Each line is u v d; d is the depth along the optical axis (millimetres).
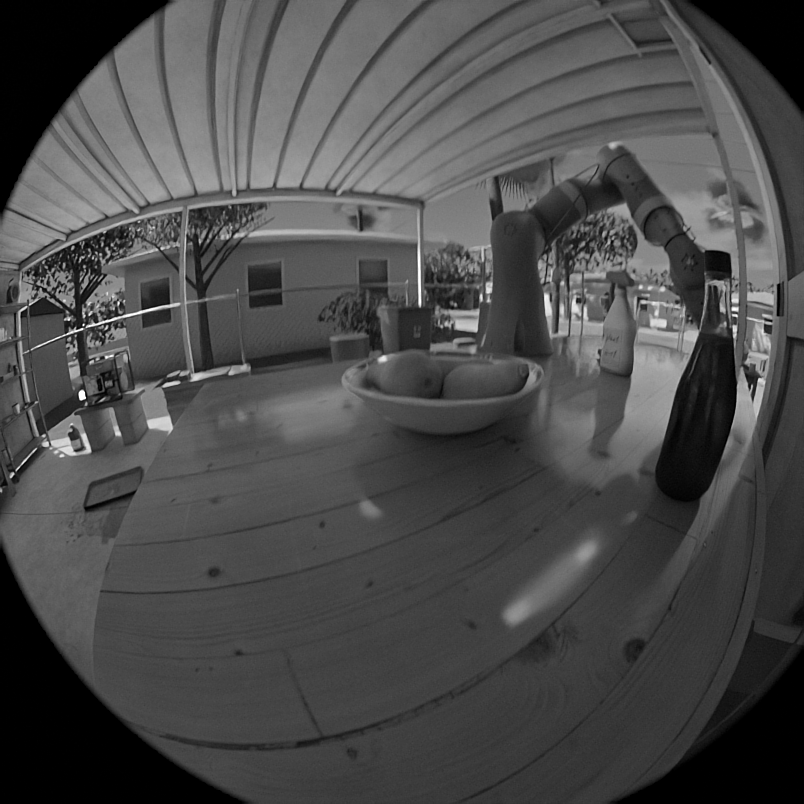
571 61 691
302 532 176
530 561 151
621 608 100
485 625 110
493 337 835
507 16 462
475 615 117
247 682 60
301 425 358
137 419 1715
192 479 215
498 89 1101
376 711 62
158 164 1048
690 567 106
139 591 78
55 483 669
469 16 494
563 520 183
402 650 97
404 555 163
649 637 75
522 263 734
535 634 100
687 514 153
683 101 581
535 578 137
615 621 94
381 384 307
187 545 136
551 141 1657
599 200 634
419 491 231
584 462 257
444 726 55
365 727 52
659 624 79
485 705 65
